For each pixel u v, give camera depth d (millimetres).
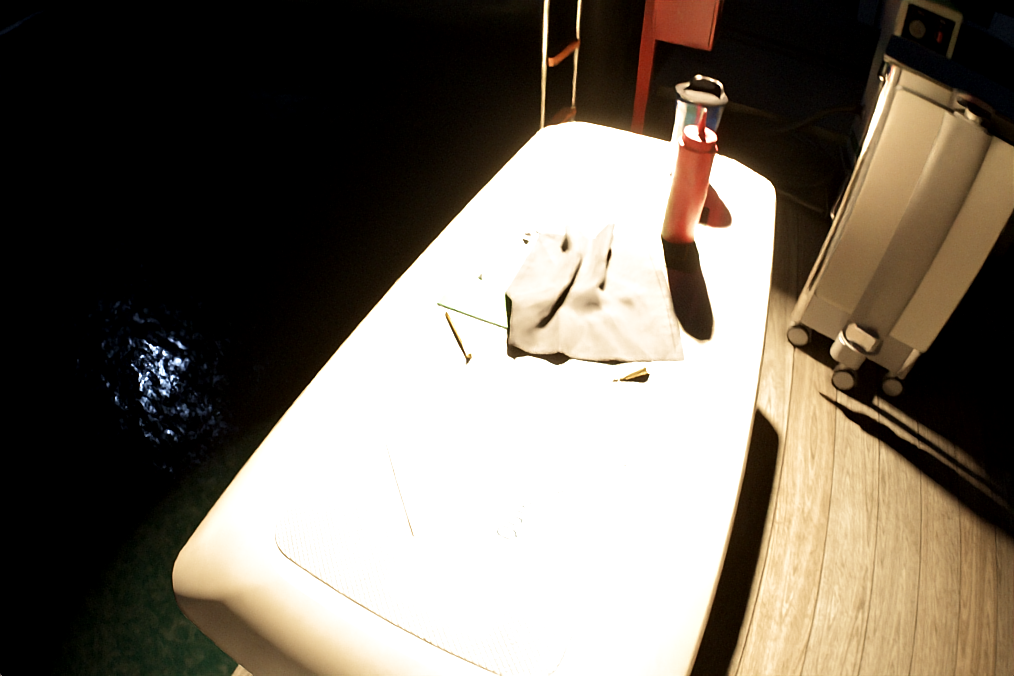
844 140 2445
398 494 441
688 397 545
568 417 516
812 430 1181
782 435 1175
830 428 1183
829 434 1169
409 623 346
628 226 765
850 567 885
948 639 690
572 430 504
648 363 575
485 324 611
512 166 949
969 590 770
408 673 313
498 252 709
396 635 337
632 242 733
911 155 846
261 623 329
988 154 723
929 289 946
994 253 1766
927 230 879
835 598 834
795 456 1126
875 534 939
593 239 731
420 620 349
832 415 1214
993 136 698
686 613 391
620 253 715
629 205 807
